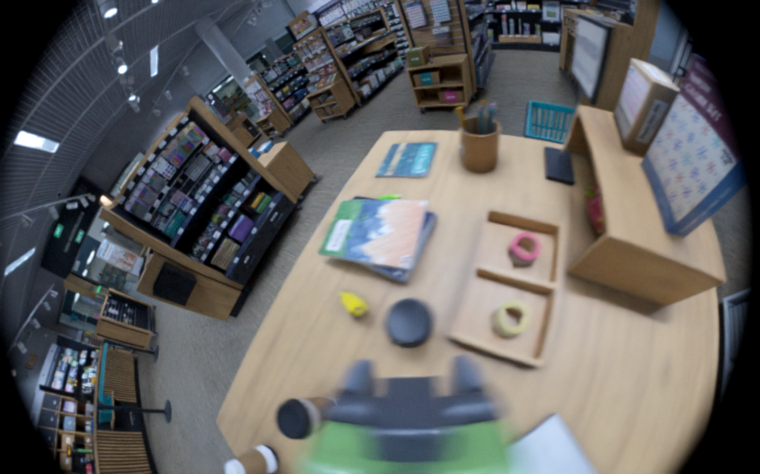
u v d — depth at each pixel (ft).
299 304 1.429
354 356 1.087
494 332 0.843
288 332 1.343
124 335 5.652
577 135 0.948
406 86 8.616
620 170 0.522
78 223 6.684
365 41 7.829
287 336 1.329
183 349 5.682
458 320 0.860
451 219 1.279
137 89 7.303
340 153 7.173
